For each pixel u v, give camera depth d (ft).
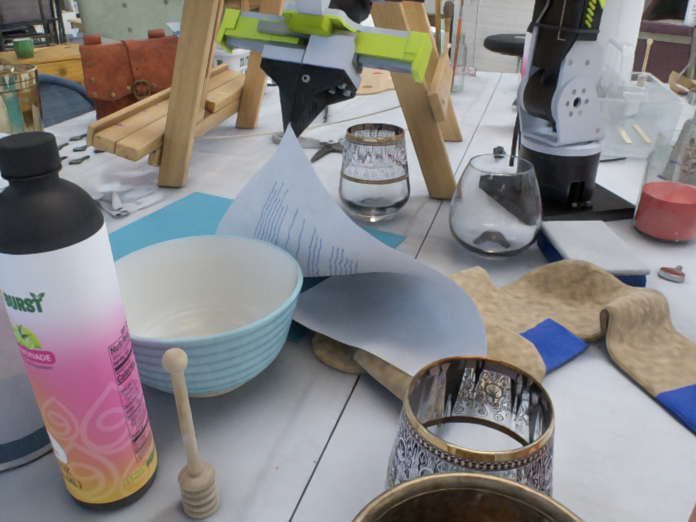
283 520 1.066
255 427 1.279
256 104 3.364
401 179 2.170
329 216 1.388
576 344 1.504
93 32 10.946
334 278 1.847
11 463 1.155
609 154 2.993
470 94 4.261
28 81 2.342
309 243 1.495
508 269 1.911
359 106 3.932
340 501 1.104
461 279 1.688
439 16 4.105
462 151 3.039
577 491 1.117
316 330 1.502
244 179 2.681
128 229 2.194
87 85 3.392
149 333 1.483
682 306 1.704
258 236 1.648
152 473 1.122
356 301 1.724
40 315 0.866
